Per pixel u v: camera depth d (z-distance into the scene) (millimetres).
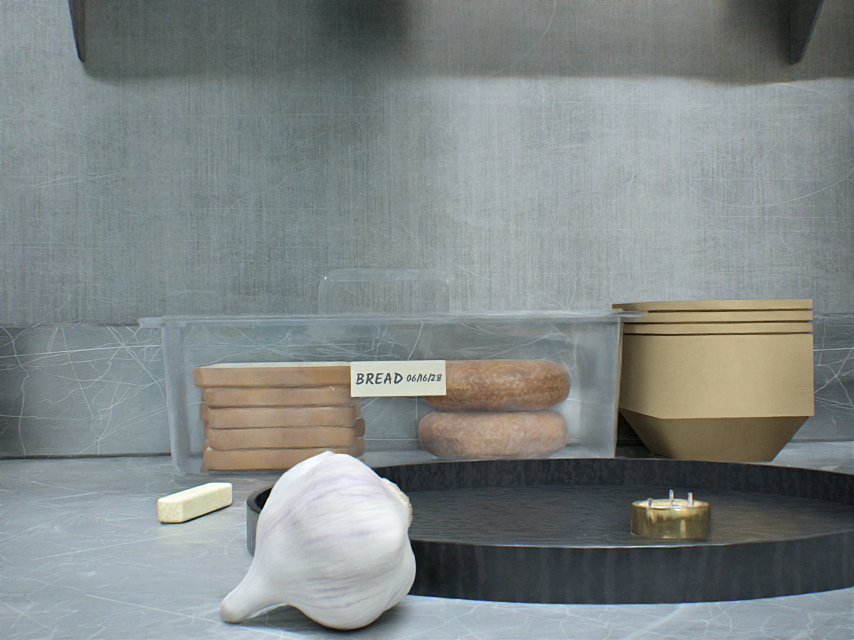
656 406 895
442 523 615
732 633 415
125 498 760
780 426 896
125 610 460
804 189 1083
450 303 1057
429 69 1057
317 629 428
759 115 1080
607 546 459
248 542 574
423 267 1056
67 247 1032
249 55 1045
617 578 458
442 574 473
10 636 423
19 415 992
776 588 467
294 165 1047
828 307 1084
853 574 483
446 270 1057
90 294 1033
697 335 888
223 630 428
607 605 458
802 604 455
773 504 664
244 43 1044
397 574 414
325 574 409
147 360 1001
